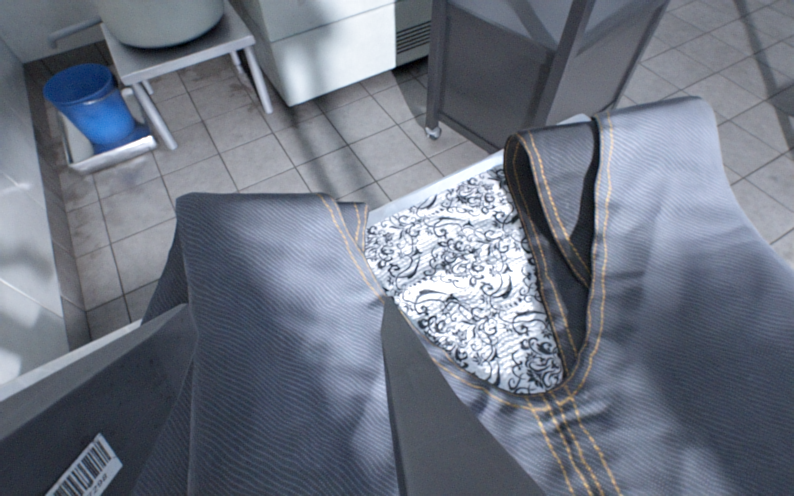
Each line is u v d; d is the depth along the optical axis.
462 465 0.050
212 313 0.173
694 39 1.790
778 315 0.177
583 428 0.169
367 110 1.596
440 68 1.243
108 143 1.475
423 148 1.476
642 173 0.211
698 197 0.208
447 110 1.340
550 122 1.070
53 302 1.030
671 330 0.185
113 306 1.169
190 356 0.100
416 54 1.656
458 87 1.243
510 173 0.246
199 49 1.316
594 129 0.218
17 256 0.977
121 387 0.078
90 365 0.076
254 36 1.503
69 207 1.371
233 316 0.174
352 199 1.357
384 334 0.081
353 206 0.213
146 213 1.349
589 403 0.173
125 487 0.080
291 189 1.387
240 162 1.463
